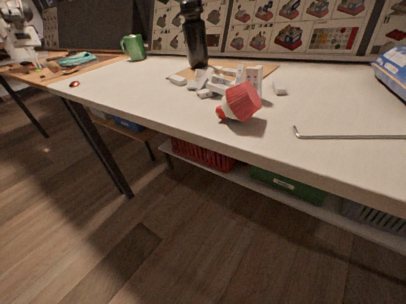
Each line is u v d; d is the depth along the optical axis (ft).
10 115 8.749
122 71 2.530
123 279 2.805
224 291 2.541
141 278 2.785
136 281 2.763
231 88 1.079
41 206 4.133
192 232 3.238
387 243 2.093
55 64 2.945
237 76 1.389
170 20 2.815
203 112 1.331
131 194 3.937
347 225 2.298
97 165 5.014
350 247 2.757
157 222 3.471
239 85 1.056
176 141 3.575
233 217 3.358
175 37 2.808
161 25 2.930
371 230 2.219
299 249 2.822
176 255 2.977
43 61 3.831
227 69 1.828
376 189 0.694
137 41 2.747
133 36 2.694
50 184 4.659
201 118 1.268
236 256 2.855
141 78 2.167
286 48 1.985
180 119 1.294
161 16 2.903
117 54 3.597
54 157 5.568
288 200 2.665
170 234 3.260
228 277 2.657
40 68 3.338
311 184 0.839
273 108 1.251
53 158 5.534
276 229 3.097
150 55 3.129
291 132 1.024
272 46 2.060
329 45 1.774
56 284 2.867
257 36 2.135
